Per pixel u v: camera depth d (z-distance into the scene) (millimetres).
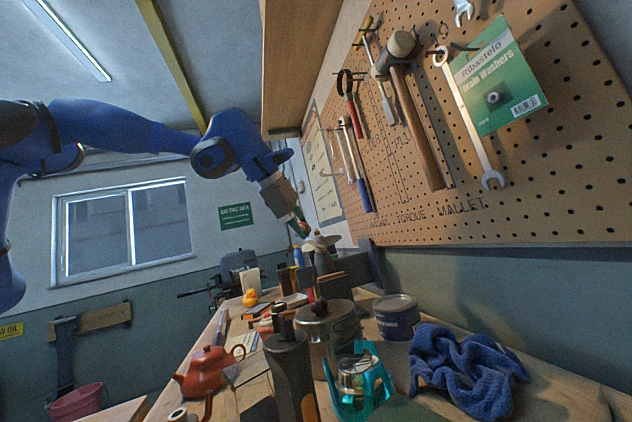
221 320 825
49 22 1424
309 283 741
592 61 240
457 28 374
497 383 285
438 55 403
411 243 586
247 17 1748
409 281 658
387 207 663
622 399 257
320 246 723
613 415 242
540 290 344
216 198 2891
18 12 1380
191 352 692
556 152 282
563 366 331
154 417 421
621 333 269
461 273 479
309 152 1422
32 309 2263
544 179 299
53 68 1784
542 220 308
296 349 275
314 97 1164
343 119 777
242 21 1770
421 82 466
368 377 307
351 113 709
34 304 2276
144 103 2388
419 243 556
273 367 295
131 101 2319
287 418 277
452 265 499
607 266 271
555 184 289
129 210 2728
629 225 235
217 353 501
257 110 2973
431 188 430
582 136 258
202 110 2720
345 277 706
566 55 258
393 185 617
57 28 1468
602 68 234
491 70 301
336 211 1138
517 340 390
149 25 1508
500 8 312
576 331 310
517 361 337
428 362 370
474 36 351
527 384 307
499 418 270
